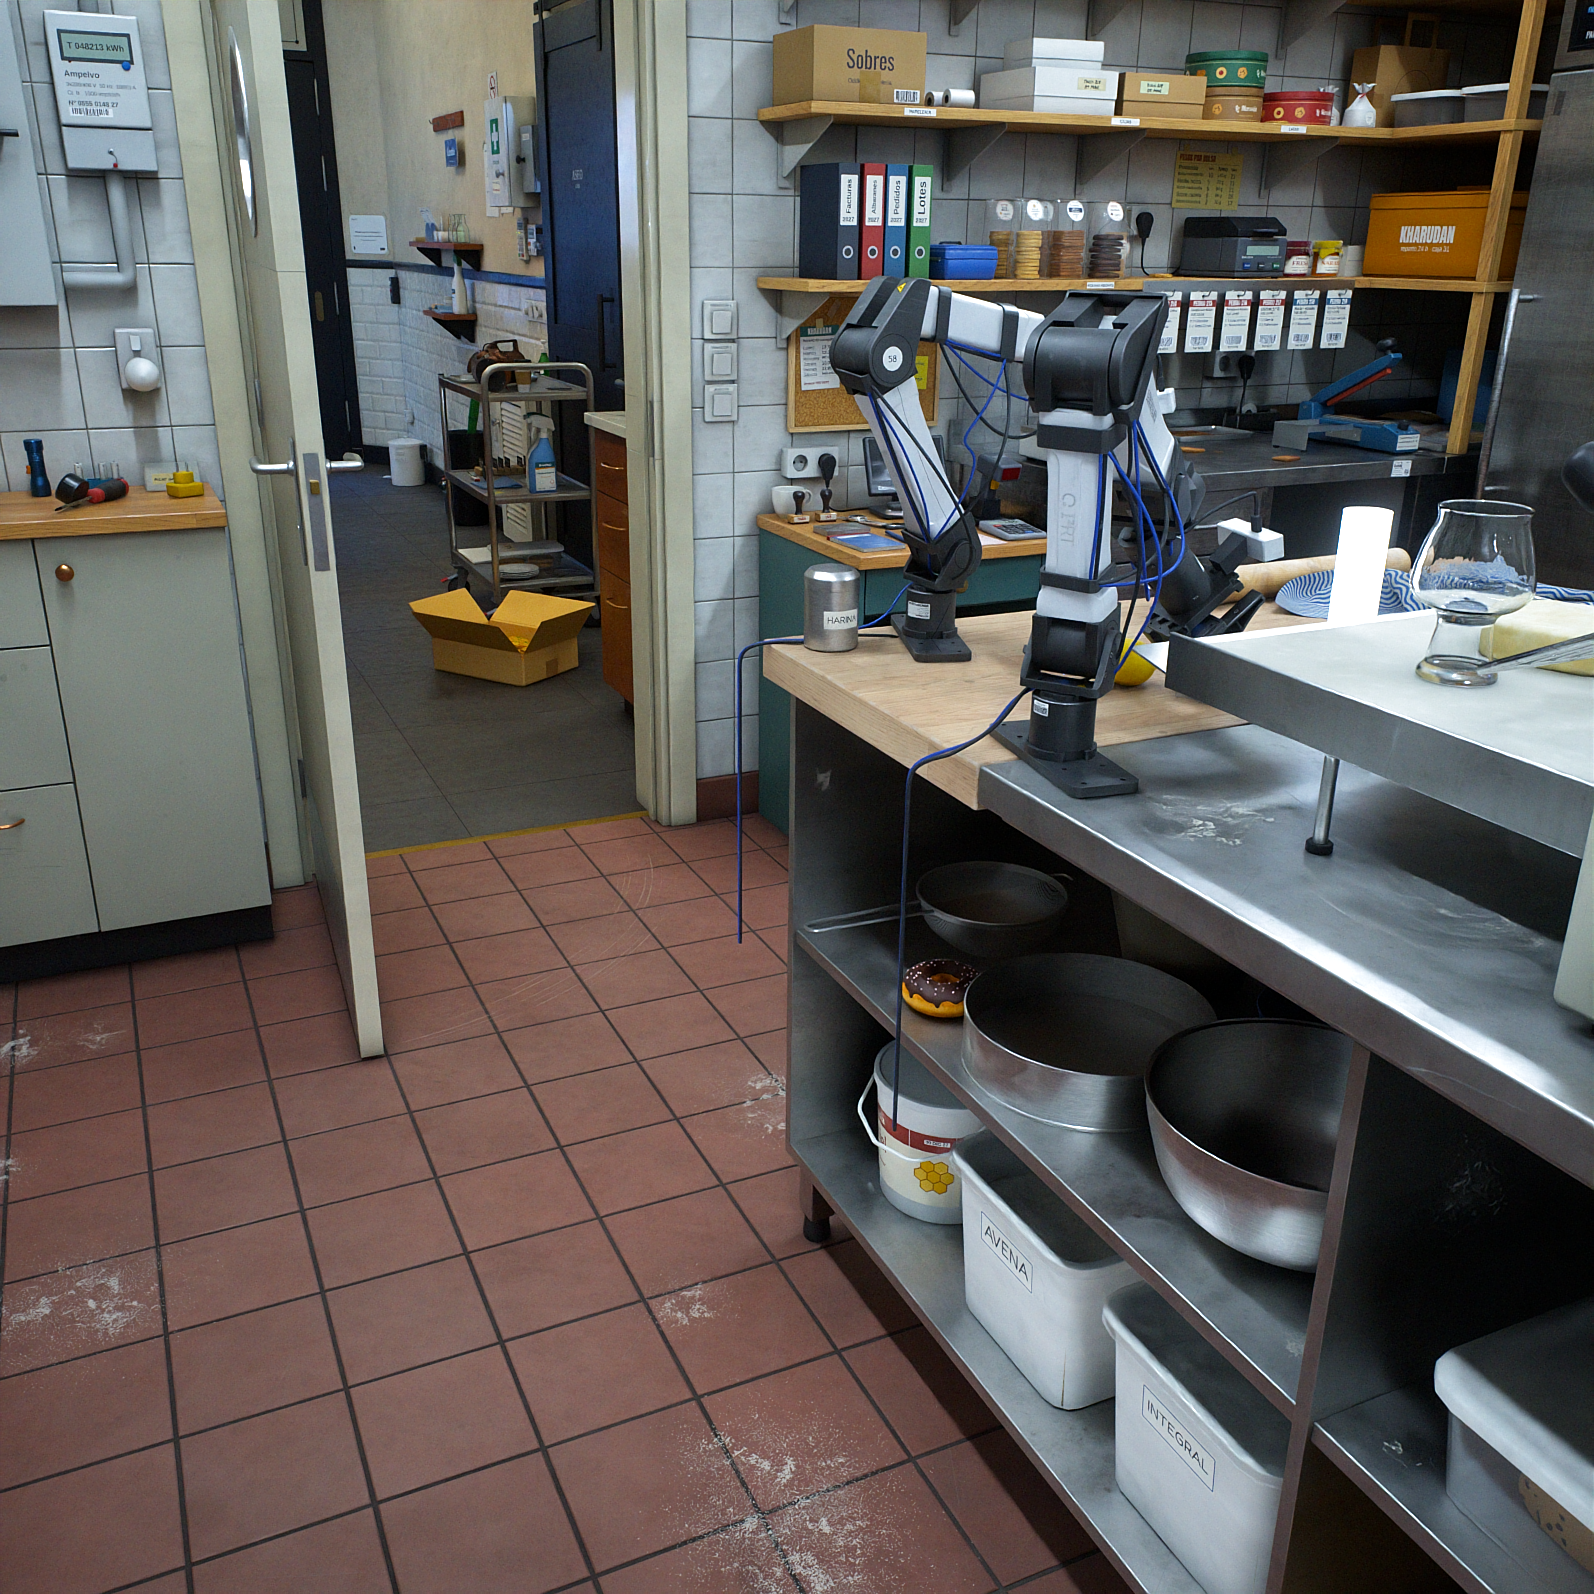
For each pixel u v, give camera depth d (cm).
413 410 885.3
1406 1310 118.7
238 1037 269.7
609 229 510.3
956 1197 193.1
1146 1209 143.4
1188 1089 149.5
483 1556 165.0
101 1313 201.2
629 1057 264.4
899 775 199.2
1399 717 114.2
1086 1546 167.2
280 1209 222.6
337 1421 183.4
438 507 787.5
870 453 345.8
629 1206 224.0
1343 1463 115.6
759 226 328.6
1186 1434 140.4
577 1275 209.2
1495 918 112.5
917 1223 195.3
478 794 387.1
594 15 494.2
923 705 161.9
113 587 266.9
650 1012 279.8
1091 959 179.1
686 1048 267.6
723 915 320.0
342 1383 189.6
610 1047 267.6
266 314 248.9
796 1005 204.5
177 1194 225.9
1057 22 342.8
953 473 366.8
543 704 461.6
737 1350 195.5
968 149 333.6
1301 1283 133.6
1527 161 407.8
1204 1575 142.5
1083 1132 155.6
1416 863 122.1
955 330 172.4
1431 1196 115.0
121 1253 213.0
